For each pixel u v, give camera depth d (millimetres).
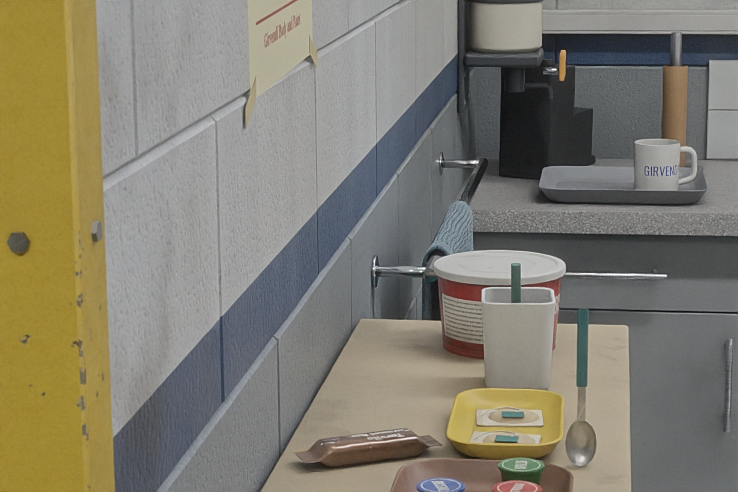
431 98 2852
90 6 983
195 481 1274
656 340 3241
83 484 995
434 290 2361
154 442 1158
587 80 3725
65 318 977
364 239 2113
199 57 1264
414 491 1449
